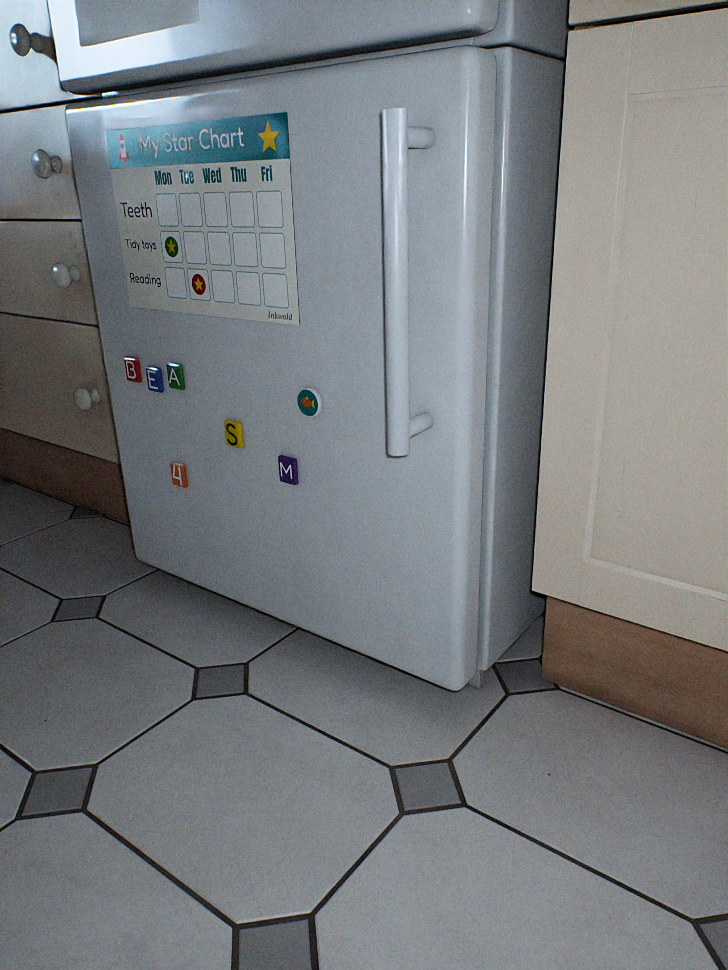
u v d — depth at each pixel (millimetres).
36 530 1403
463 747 835
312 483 883
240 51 751
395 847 709
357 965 602
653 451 718
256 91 753
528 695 915
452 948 614
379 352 764
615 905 647
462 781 786
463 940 620
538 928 628
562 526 798
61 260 1193
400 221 637
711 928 625
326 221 752
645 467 728
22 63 1097
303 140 738
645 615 772
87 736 865
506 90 668
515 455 839
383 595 871
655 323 680
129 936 631
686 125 615
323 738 852
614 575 779
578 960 602
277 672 971
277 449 901
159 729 873
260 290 835
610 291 691
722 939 615
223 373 917
